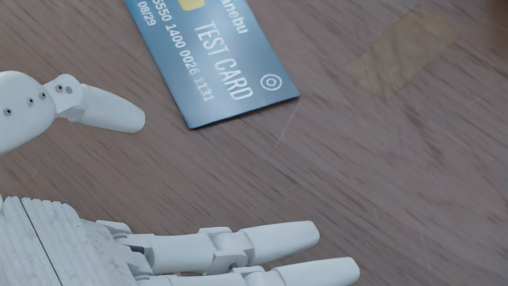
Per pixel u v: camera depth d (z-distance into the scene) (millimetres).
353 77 645
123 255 472
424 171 615
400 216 602
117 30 664
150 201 610
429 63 649
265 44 656
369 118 632
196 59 652
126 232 491
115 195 612
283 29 662
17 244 436
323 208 606
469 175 613
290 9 669
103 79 648
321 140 626
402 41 656
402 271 587
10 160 624
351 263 514
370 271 588
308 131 628
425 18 664
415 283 584
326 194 610
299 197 609
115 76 648
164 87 644
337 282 509
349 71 647
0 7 674
